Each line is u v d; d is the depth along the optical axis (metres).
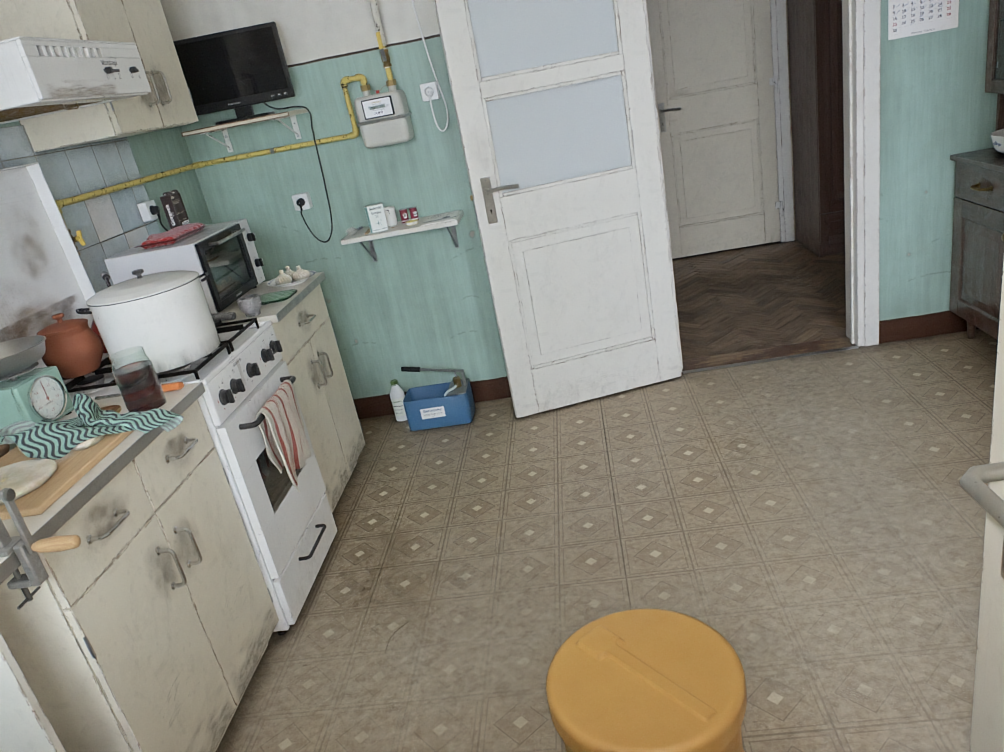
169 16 3.064
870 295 3.350
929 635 1.832
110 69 1.937
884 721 1.636
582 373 3.380
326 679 2.072
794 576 2.113
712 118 5.025
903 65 2.996
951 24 2.924
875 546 2.168
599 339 3.344
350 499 2.993
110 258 2.478
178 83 2.652
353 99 3.152
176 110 2.610
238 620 1.988
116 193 2.685
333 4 3.016
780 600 2.035
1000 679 0.791
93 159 2.583
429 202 3.302
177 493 1.796
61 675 1.464
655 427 3.088
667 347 3.423
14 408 1.747
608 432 3.123
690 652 1.387
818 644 1.869
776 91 4.925
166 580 1.703
